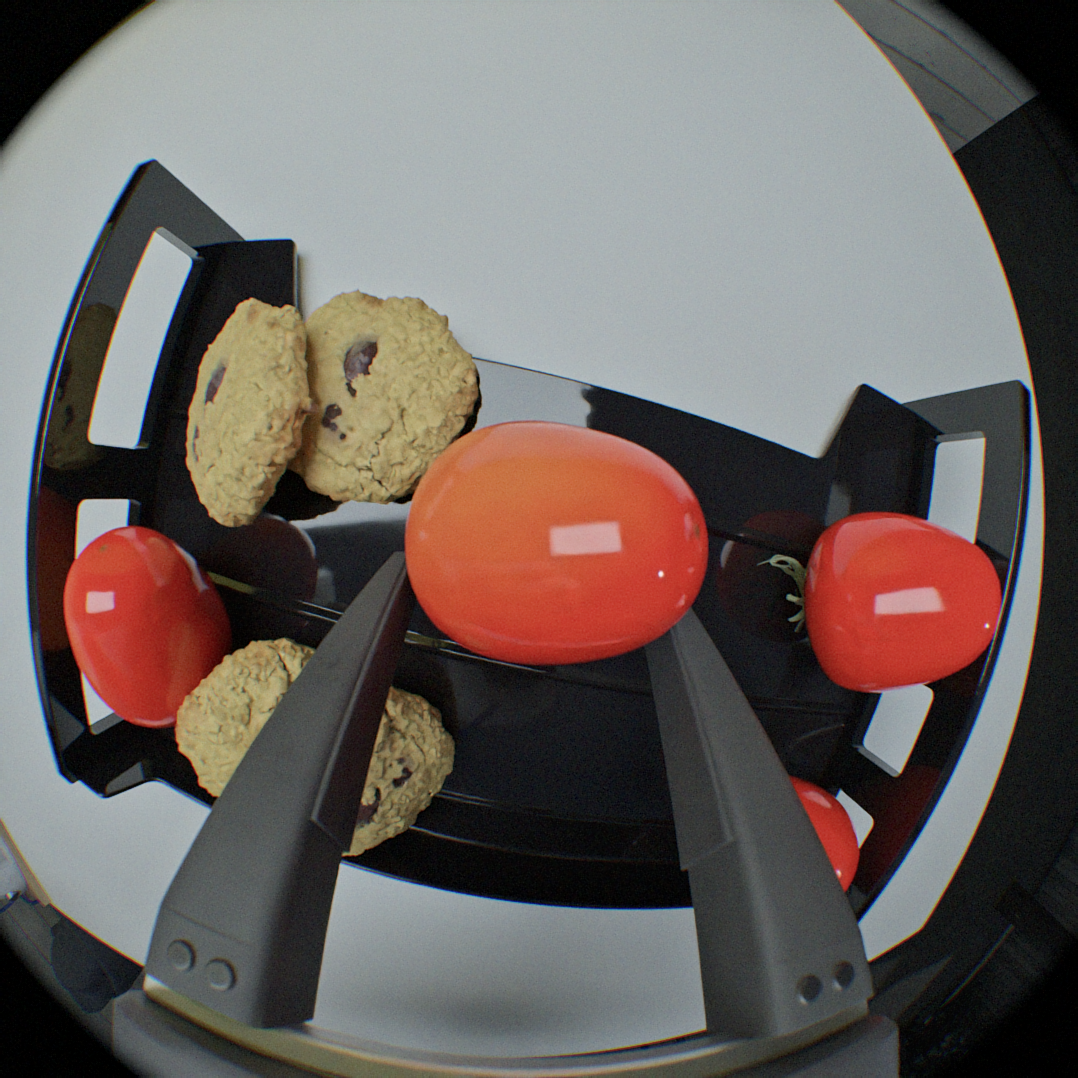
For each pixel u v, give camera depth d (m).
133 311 0.131
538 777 0.147
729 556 0.143
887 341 0.150
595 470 0.075
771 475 0.141
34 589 0.073
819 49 0.129
